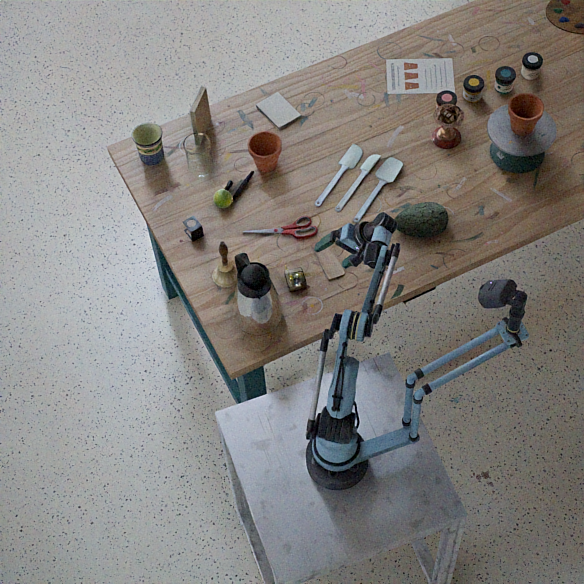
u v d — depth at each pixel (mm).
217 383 3821
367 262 2769
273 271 3148
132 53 4698
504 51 3579
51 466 3675
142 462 3671
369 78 3537
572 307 3933
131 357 3890
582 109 3432
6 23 4825
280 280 3130
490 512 3531
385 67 3560
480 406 3735
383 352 3863
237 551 3493
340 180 3317
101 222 4217
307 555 2712
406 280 3114
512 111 3168
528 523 3506
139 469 3657
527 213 3224
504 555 3453
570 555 3445
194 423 3741
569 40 3594
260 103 3479
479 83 3417
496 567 3433
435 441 3672
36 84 4621
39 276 4093
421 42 3615
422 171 3324
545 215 3218
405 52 3593
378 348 3872
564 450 3637
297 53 4661
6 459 3695
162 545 3513
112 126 4479
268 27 4751
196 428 3731
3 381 3857
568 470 3598
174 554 3495
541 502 3543
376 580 3425
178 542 3516
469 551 3464
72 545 3524
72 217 4235
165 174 3355
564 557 3442
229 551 3494
